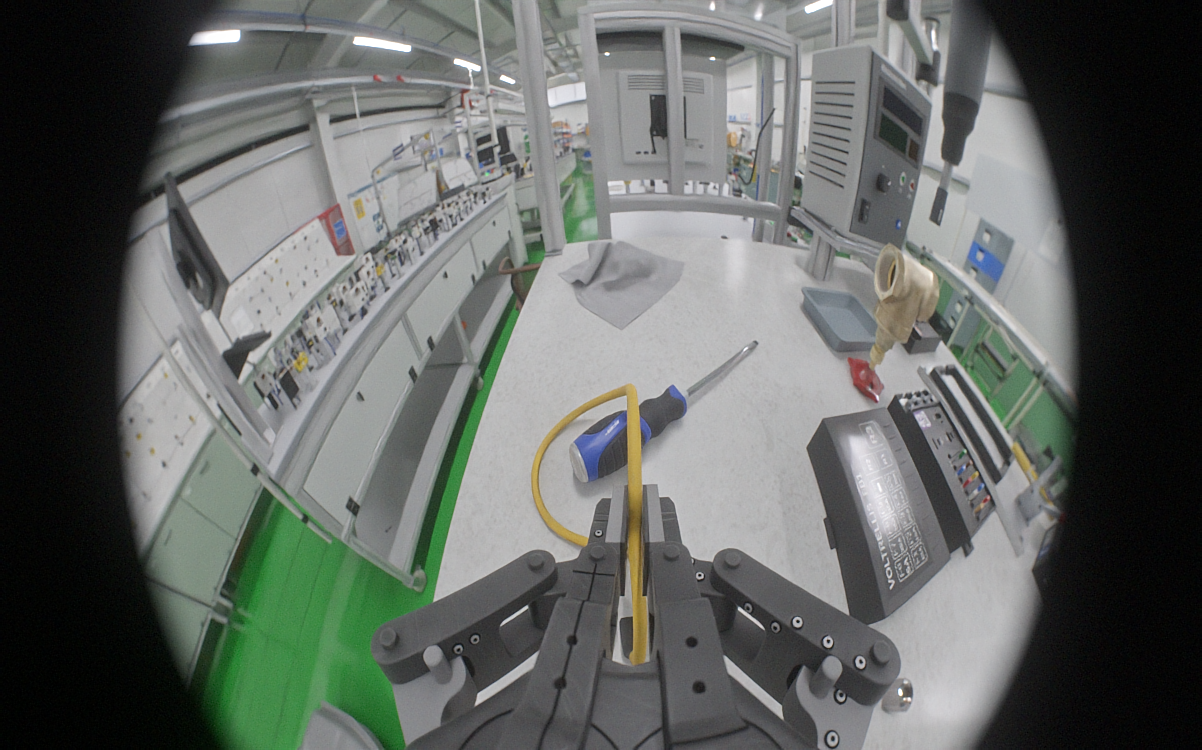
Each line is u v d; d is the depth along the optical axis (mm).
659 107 535
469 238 1556
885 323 156
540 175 427
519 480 207
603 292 381
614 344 306
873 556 82
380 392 824
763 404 225
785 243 703
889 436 127
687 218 1005
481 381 1749
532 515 186
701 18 338
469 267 1583
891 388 194
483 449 229
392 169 4764
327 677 415
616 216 1071
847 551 107
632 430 116
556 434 230
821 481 154
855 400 200
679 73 438
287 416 455
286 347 661
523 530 178
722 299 349
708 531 162
